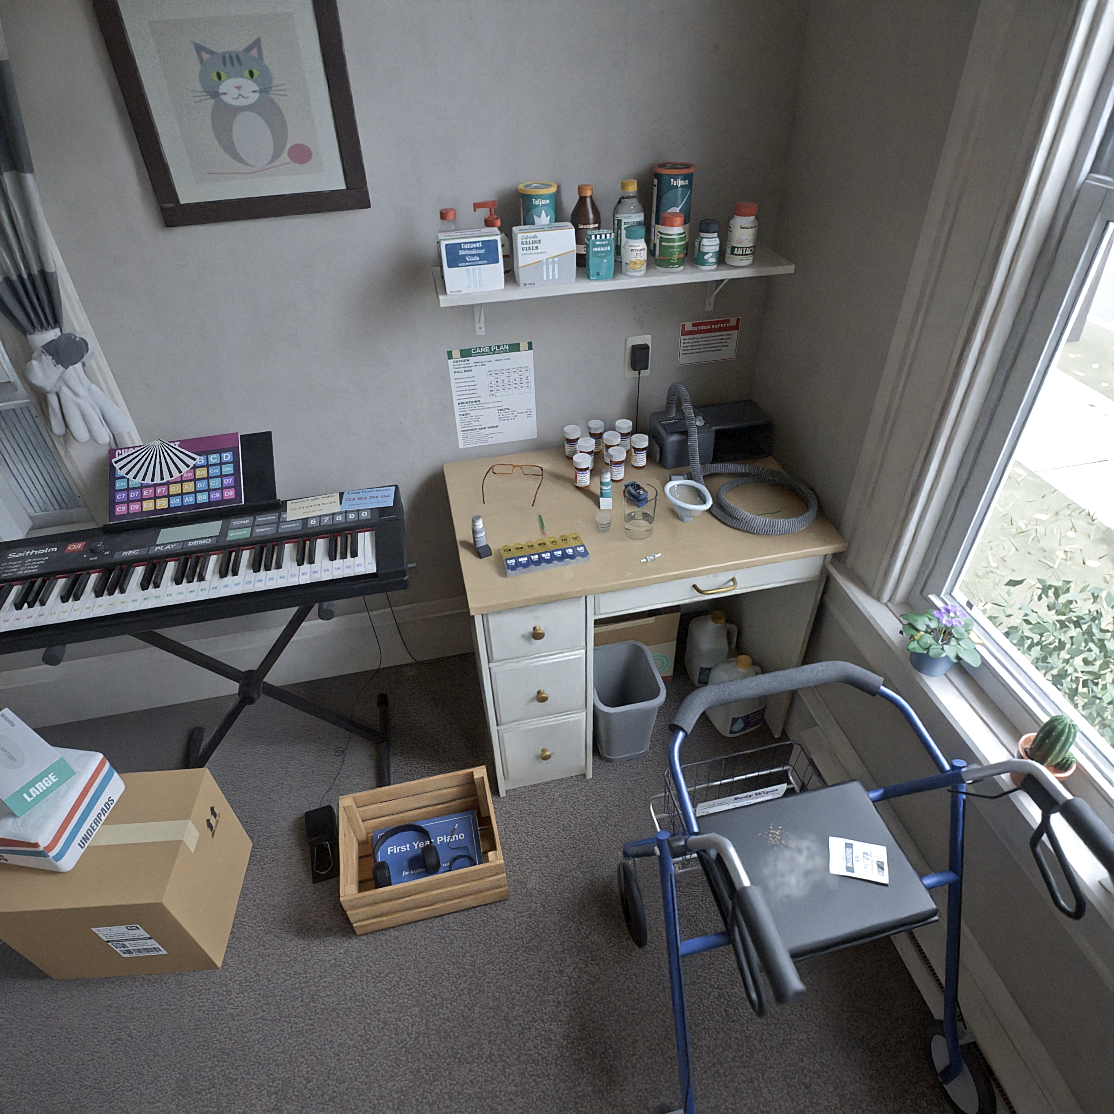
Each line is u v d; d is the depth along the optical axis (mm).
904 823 1589
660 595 1584
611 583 1492
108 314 1508
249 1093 1415
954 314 1180
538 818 1896
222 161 1370
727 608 2290
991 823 1271
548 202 1471
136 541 1550
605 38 1400
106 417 1550
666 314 1804
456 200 1528
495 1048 1476
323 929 1676
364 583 1492
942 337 1216
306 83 1322
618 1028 1501
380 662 2247
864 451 1481
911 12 1169
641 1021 1510
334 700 2227
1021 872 1244
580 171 1547
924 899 1133
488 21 1340
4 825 1365
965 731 1265
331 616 1504
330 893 1745
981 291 1115
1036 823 1123
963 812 1170
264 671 1754
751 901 815
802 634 1811
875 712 1641
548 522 1664
